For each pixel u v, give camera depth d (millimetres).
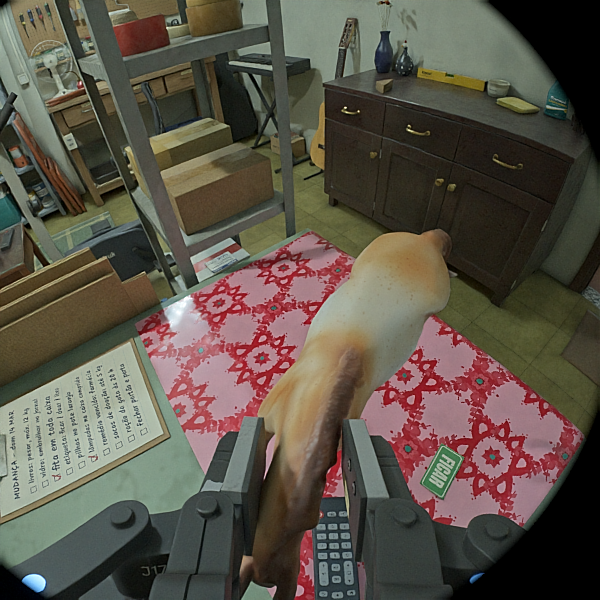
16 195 1287
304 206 2296
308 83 2448
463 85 1438
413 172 1507
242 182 718
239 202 745
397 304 145
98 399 548
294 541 83
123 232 1624
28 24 2079
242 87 3095
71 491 444
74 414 532
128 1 2354
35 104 2409
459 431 427
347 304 152
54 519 416
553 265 1494
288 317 620
